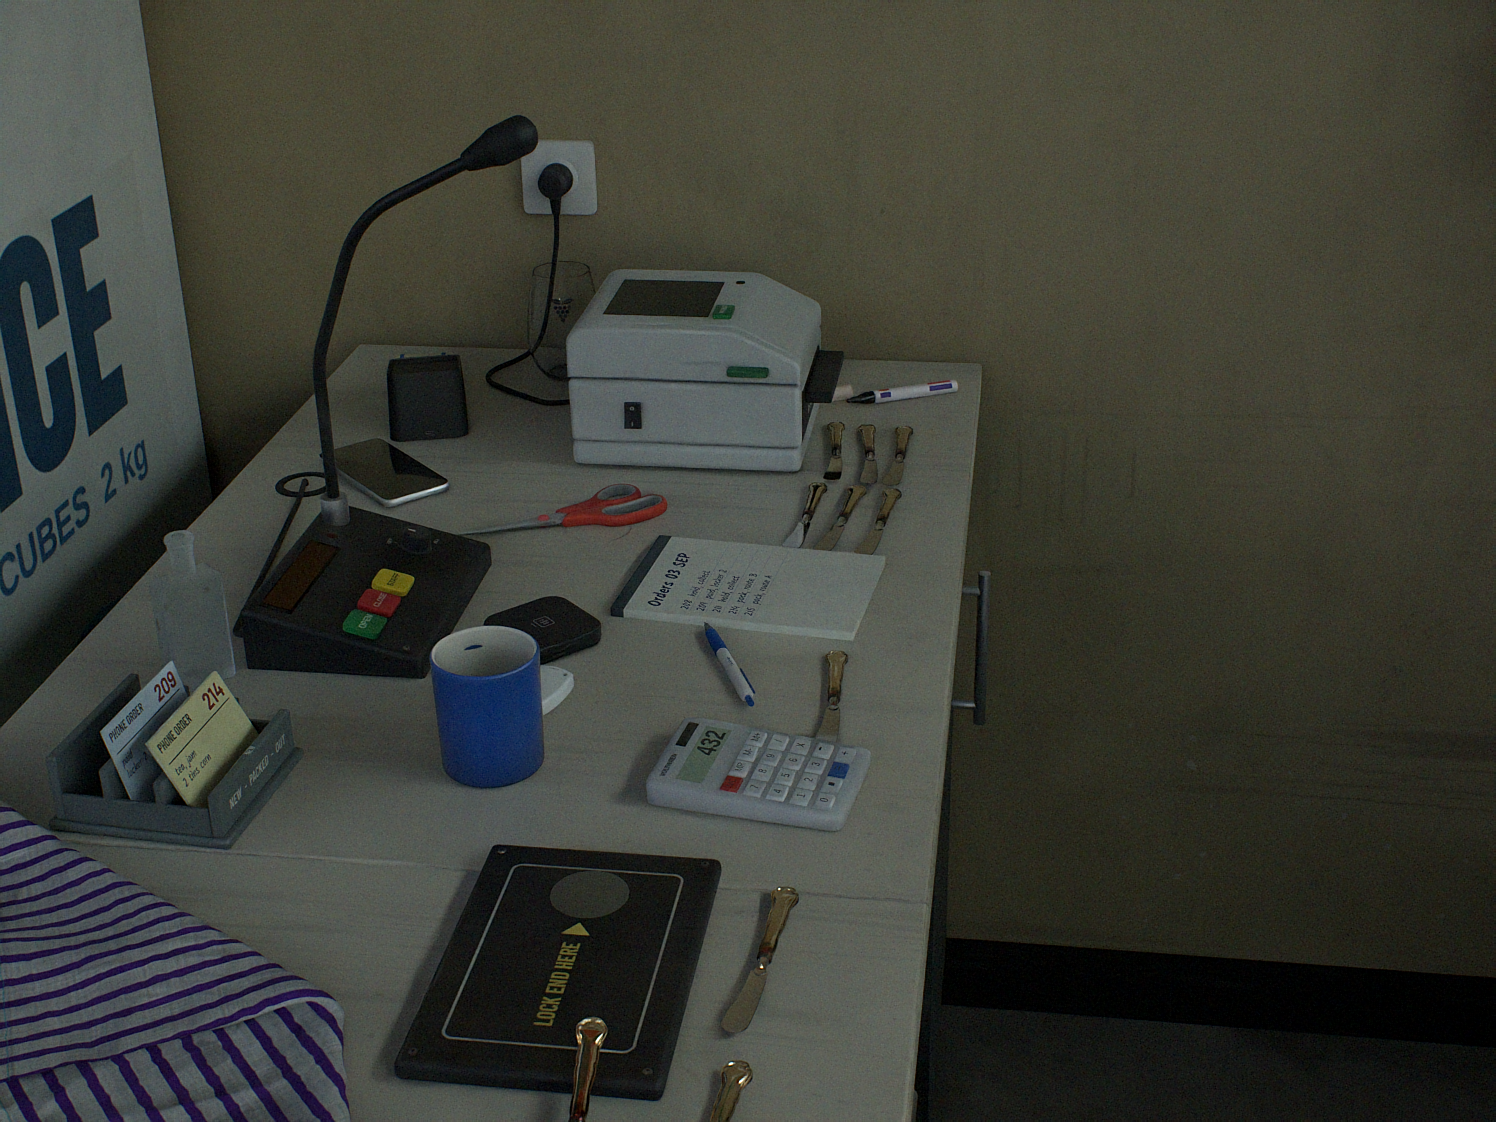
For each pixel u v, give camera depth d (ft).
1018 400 7.381
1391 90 6.700
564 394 7.067
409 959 4.115
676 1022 3.850
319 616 5.235
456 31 7.098
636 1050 3.770
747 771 4.646
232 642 5.409
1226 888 8.164
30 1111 3.706
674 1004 3.892
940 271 7.212
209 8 7.199
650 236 7.321
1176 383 7.260
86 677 5.248
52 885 4.357
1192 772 7.953
